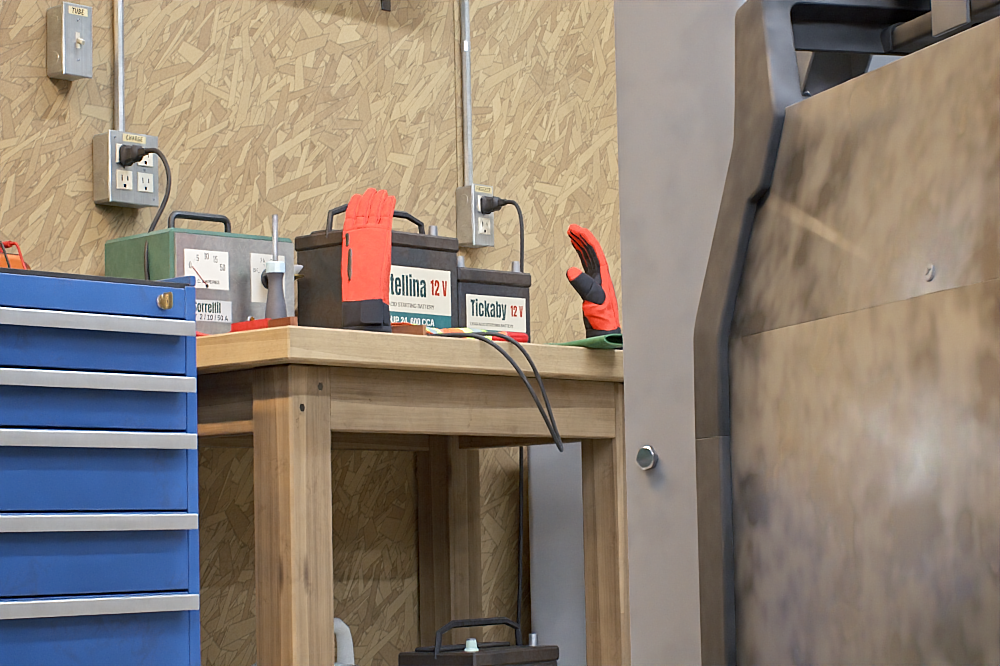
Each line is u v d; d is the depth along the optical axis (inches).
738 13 63.95
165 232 150.57
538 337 190.82
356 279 146.36
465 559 176.53
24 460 127.07
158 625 133.47
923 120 53.20
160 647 133.47
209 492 162.68
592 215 197.25
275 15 170.58
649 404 69.70
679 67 69.74
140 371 133.74
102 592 130.61
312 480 142.43
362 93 177.00
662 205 69.81
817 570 56.34
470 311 171.80
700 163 69.19
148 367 134.18
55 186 154.19
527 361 155.48
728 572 60.84
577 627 177.73
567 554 178.67
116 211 158.00
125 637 131.58
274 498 142.04
